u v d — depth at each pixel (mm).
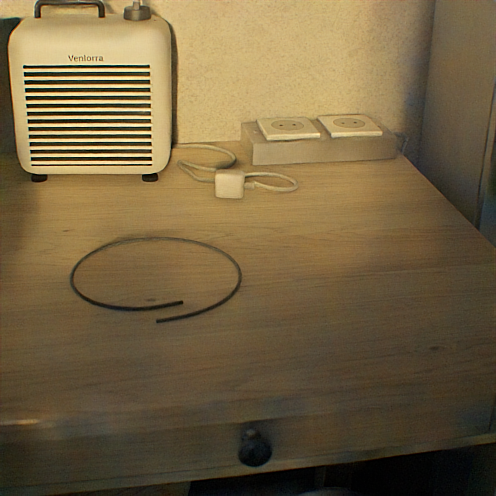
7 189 1163
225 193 1146
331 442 842
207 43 1288
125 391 757
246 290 927
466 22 1222
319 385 772
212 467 830
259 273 963
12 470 781
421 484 1520
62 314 872
